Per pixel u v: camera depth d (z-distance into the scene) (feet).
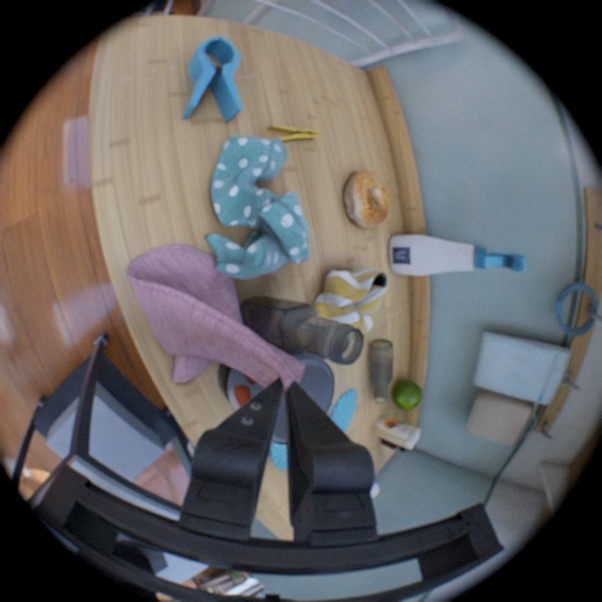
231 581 3.657
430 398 1.783
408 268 1.259
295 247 0.656
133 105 0.416
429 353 1.675
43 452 1.605
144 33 0.301
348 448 0.216
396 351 1.584
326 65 0.837
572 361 0.711
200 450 0.185
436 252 1.105
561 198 0.591
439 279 1.426
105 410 1.682
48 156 1.423
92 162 0.397
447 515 1.219
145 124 0.463
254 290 0.801
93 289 2.281
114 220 0.483
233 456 0.187
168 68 0.431
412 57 0.804
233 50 0.464
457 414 1.588
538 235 0.795
